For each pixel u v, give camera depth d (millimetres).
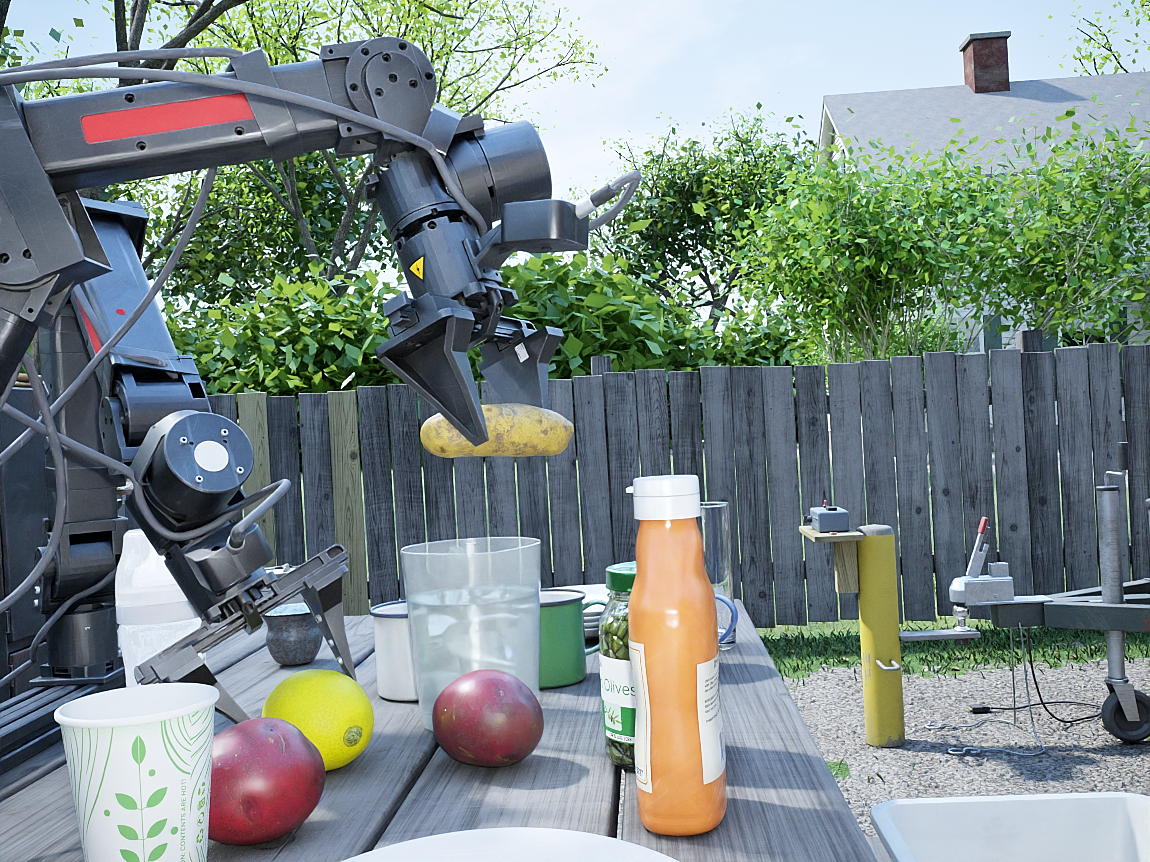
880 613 3279
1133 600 3252
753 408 4988
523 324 812
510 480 5063
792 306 7985
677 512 658
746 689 986
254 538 745
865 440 4957
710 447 5003
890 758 3183
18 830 720
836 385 4964
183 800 564
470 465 5075
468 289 718
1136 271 6921
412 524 5094
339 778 793
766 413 4984
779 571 4990
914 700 3815
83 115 690
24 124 675
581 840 575
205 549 747
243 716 794
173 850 561
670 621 638
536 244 718
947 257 7409
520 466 5060
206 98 710
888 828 1121
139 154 699
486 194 754
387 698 1015
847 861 597
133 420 818
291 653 1181
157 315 904
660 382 5012
